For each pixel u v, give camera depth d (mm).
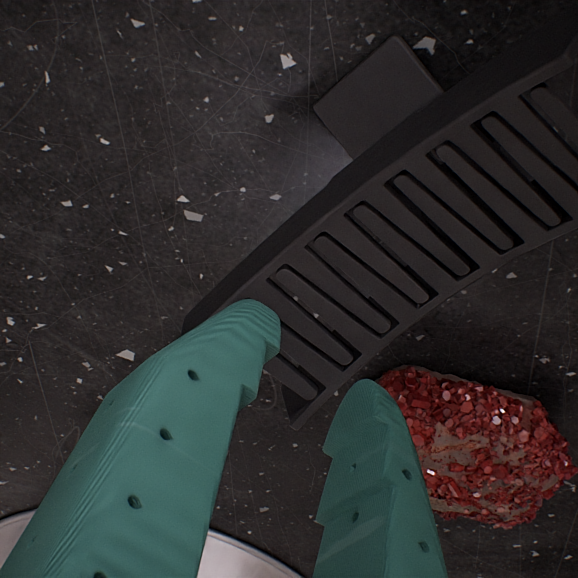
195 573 107
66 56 233
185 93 234
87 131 246
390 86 218
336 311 217
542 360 268
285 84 227
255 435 310
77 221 265
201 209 255
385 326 218
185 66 229
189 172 248
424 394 265
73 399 314
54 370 306
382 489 137
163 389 119
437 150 187
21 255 277
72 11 225
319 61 222
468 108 179
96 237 268
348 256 209
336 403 294
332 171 241
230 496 332
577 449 288
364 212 201
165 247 266
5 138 252
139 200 257
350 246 207
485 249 201
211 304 224
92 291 281
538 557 324
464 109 180
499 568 332
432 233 202
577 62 212
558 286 251
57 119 245
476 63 216
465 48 214
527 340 265
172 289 275
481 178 189
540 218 192
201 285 273
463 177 190
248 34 221
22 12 227
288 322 219
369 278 211
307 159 240
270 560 349
